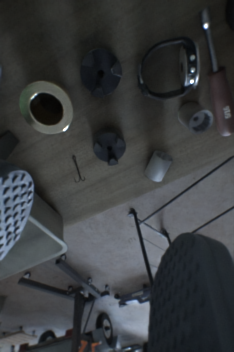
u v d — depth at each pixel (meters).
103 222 1.788
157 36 0.246
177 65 0.269
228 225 2.022
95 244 1.980
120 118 0.306
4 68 0.250
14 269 0.406
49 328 3.279
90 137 0.320
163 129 0.325
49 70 0.256
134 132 0.322
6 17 0.221
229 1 0.229
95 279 2.421
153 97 0.266
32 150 0.323
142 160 0.358
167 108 0.304
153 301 0.070
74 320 2.047
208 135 0.340
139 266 2.341
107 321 3.060
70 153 0.334
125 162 0.357
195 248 0.055
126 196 0.408
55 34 0.234
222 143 0.354
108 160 0.320
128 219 1.799
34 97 0.243
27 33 0.231
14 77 0.257
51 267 2.153
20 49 0.240
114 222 1.804
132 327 3.705
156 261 2.311
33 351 2.562
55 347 2.468
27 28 0.228
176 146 0.347
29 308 2.727
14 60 0.246
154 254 2.213
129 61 0.260
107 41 0.244
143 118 0.309
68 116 0.244
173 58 0.263
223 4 0.234
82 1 0.219
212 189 1.676
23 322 3.007
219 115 0.295
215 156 0.370
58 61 0.251
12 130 0.299
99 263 2.206
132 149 0.342
